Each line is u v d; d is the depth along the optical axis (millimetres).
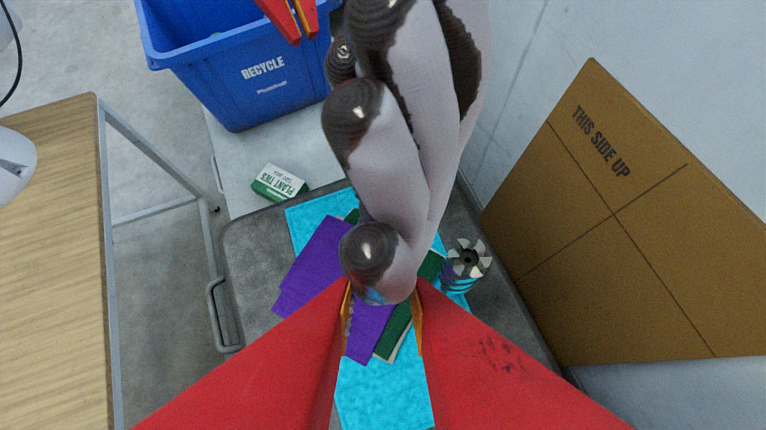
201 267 1314
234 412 72
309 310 122
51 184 730
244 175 902
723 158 449
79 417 564
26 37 1831
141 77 1683
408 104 74
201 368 1183
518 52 755
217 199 1416
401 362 526
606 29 539
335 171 891
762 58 377
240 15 880
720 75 419
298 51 792
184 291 1284
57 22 1860
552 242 827
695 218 498
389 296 98
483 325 110
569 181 708
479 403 74
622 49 526
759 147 409
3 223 702
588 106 605
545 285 916
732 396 564
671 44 458
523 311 550
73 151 758
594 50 573
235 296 582
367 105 64
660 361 689
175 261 1329
